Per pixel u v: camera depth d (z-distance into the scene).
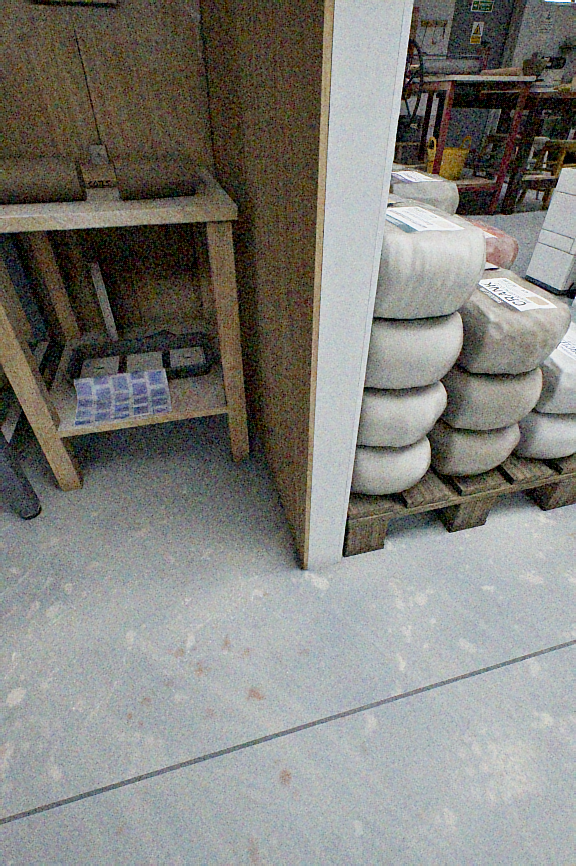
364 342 0.552
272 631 0.751
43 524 0.939
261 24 0.520
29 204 0.718
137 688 0.679
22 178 0.688
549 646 0.732
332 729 0.635
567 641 0.738
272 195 0.603
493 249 0.969
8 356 0.791
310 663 0.709
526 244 2.746
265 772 0.594
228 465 1.091
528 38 5.305
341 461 0.679
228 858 0.527
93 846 0.535
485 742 0.622
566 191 1.888
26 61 0.936
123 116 1.035
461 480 0.863
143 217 0.694
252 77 0.604
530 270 2.149
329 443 0.647
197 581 0.829
